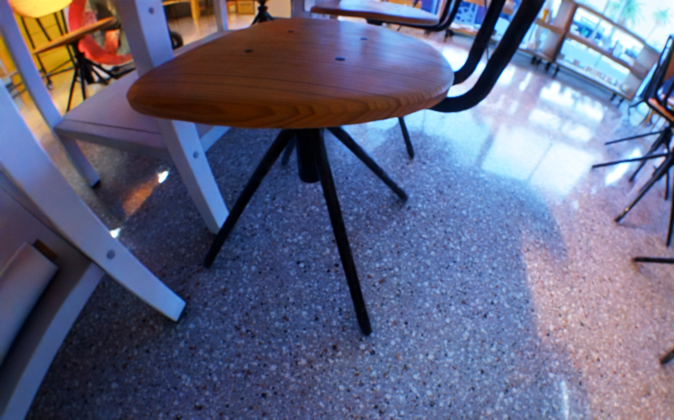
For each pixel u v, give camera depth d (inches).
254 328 17.92
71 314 7.89
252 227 24.27
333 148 33.86
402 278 22.14
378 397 15.41
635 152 52.01
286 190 28.00
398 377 16.47
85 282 8.83
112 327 15.37
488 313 20.20
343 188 28.98
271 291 20.18
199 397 13.71
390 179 23.82
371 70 9.40
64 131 17.36
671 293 21.11
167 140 14.46
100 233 9.55
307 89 7.62
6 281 5.39
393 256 23.61
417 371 16.81
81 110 19.65
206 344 16.42
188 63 9.51
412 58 11.36
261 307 19.15
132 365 13.91
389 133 37.65
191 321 17.38
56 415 9.04
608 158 44.61
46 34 23.75
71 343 13.27
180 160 15.67
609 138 53.75
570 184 34.81
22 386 4.54
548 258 24.59
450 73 10.47
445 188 30.60
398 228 25.86
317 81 8.15
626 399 13.42
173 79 8.14
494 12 10.10
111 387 12.27
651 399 12.71
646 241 27.74
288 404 14.53
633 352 16.50
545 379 15.95
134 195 25.26
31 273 6.50
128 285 11.74
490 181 32.54
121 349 14.44
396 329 19.01
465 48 91.40
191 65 9.27
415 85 8.75
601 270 23.72
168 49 11.00
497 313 20.20
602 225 29.11
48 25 51.90
